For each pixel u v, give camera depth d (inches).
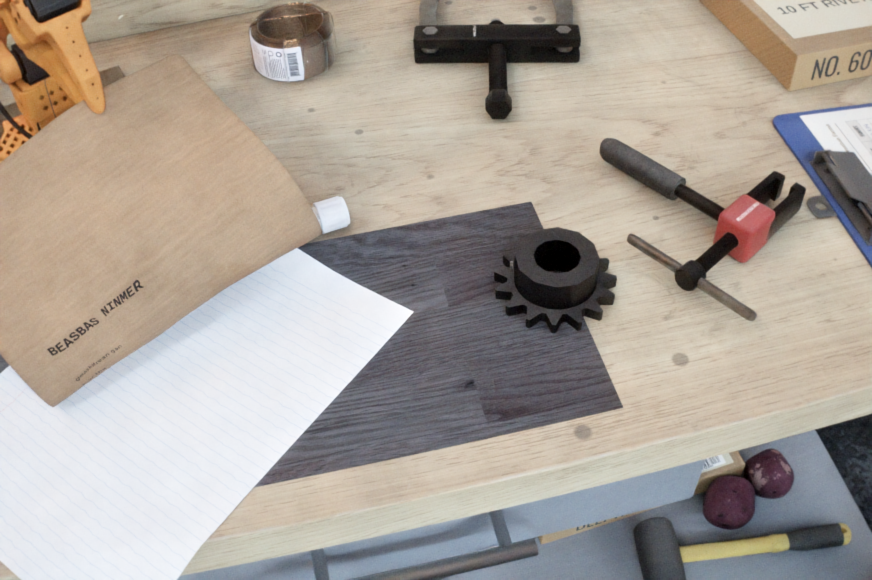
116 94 23.42
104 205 22.57
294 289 26.03
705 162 29.14
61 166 22.54
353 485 21.80
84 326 22.19
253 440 22.69
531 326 24.80
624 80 32.27
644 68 32.74
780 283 25.54
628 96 31.62
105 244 22.33
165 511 21.39
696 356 23.95
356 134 30.72
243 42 34.94
